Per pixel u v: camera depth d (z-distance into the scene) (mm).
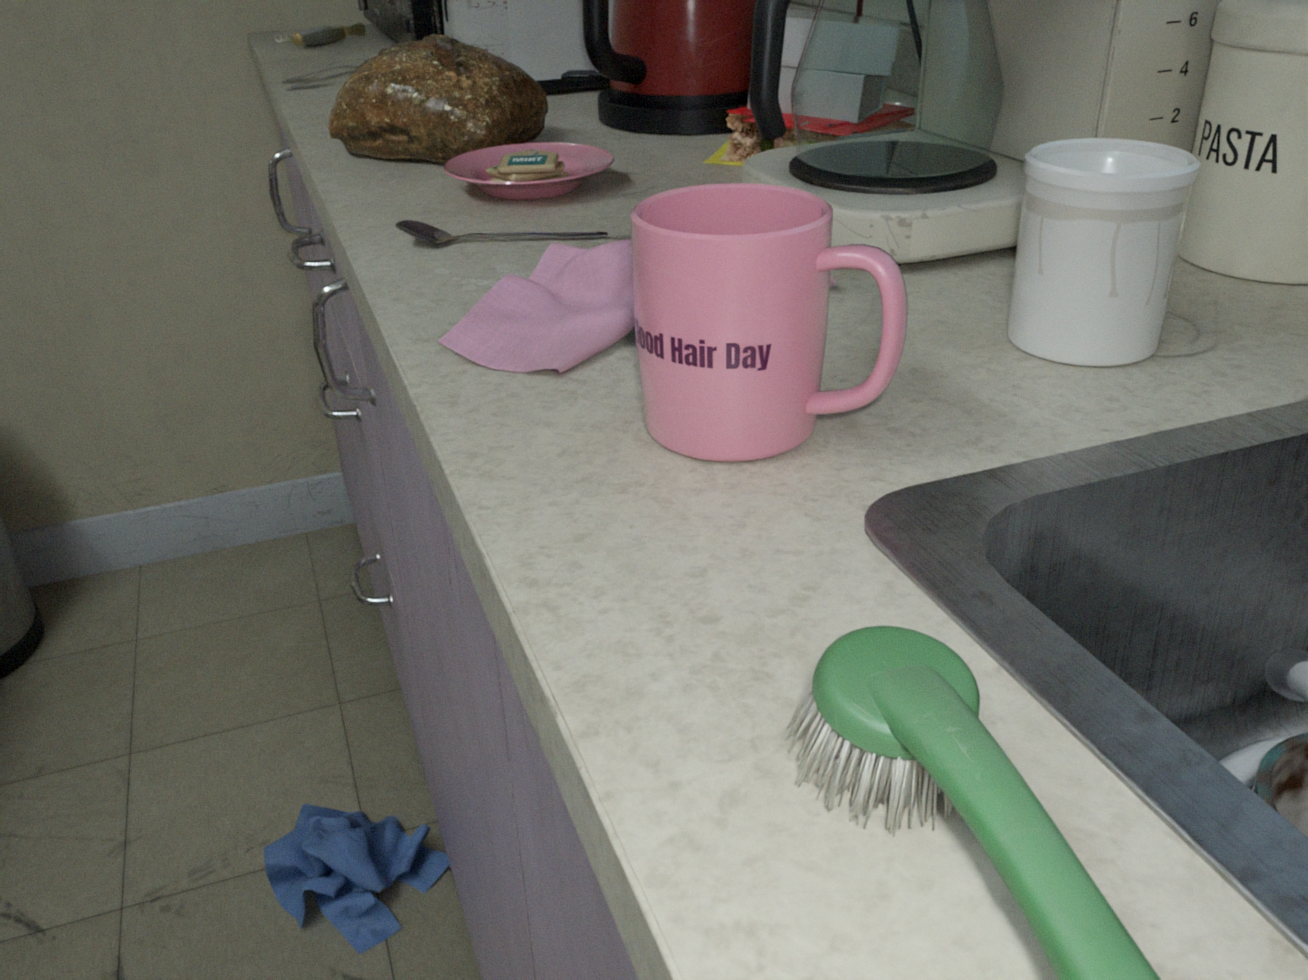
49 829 1550
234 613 1990
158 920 1408
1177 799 290
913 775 280
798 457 469
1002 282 650
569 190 853
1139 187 494
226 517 2157
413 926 1387
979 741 259
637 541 415
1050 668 338
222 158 1888
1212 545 475
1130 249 509
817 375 464
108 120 1806
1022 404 506
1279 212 614
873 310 617
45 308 1898
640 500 441
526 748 556
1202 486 458
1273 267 627
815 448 475
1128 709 321
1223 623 498
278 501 2179
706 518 428
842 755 283
